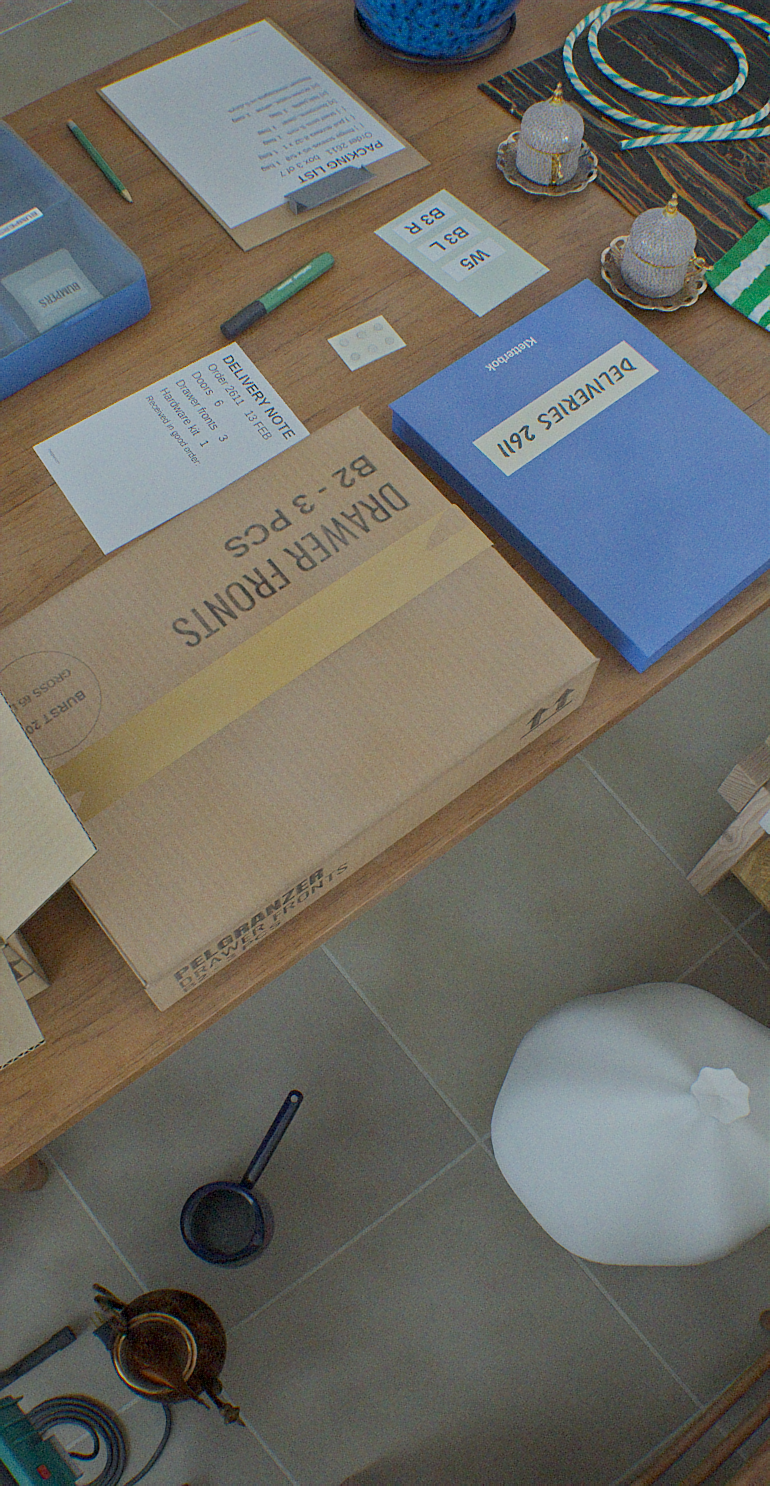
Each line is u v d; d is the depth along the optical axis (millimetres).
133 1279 1591
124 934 907
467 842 1825
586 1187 1365
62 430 1176
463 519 1039
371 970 1754
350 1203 1635
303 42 1395
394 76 1372
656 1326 1575
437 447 1135
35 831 852
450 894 1796
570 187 1292
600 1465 1506
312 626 1000
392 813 952
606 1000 1445
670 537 1103
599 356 1178
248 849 932
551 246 1272
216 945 923
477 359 1173
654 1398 1539
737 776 1485
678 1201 1324
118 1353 1365
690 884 1805
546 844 1826
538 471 1127
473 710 976
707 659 1940
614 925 1782
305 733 967
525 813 1843
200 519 1037
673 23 1422
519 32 1409
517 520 1107
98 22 2501
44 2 2532
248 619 1003
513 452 1134
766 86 1381
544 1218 1485
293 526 1035
